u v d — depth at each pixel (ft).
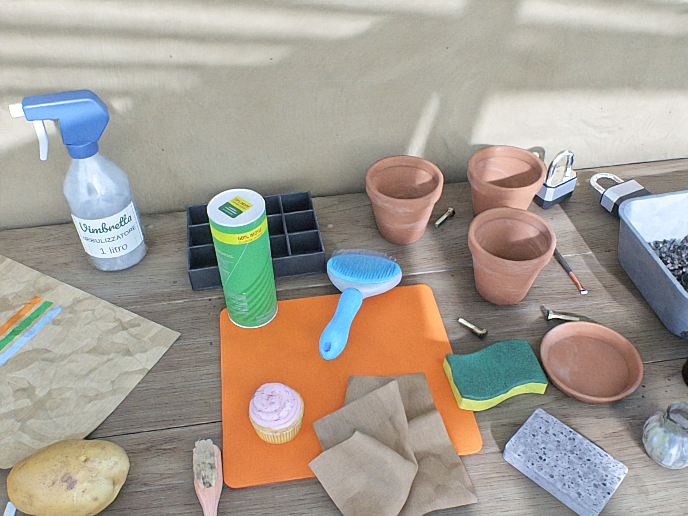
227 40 2.864
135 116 3.048
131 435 2.475
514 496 2.282
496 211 2.884
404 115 3.265
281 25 2.855
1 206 3.280
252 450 2.410
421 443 2.404
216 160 3.277
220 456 2.376
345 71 3.053
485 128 3.395
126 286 3.033
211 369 2.689
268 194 3.470
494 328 2.822
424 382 2.594
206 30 2.820
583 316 2.863
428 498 2.211
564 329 2.740
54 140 3.072
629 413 2.512
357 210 3.399
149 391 2.616
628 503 2.258
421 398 2.538
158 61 2.882
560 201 3.384
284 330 2.816
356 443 2.175
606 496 2.208
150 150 3.183
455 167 3.540
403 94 3.182
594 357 2.676
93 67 2.859
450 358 2.585
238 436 2.453
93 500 2.139
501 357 2.596
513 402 2.555
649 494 2.280
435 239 3.232
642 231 3.099
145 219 3.372
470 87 3.212
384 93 3.163
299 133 3.244
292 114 3.165
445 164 3.515
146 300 2.968
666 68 3.301
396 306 2.905
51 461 2.131
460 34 3.010
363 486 2.229
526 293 2.921
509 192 2.989
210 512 2.211
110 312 2.912
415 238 3.188
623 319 2.848
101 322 2.873
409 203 2.939
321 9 2.833
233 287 2.661
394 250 3.180
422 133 3.355
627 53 3.209
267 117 3.155
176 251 3.197
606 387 2.571
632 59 3.236
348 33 2.927
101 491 2.150
